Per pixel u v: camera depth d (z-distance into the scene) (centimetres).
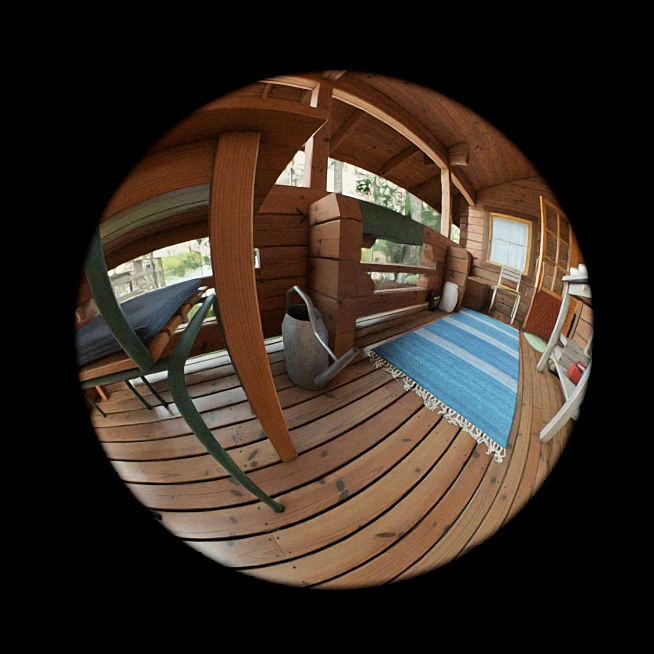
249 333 19.1
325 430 49.7
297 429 49.3
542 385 48.1
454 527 13.4
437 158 93.7
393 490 29.9
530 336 115.1
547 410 31.3
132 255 26.6
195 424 12.1
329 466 38.1
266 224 63.7
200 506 17.1
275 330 89.6
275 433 29.5
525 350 89.3
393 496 28.2
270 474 33.6
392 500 27.1
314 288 83.0
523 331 130.5
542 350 84.3
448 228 144.4
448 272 163.7
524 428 32.0
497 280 190.4
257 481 30.7
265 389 23.8
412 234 91.3
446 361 83.0
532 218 87.0
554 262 66.9
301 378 64.4
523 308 154.9
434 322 136.8
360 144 120.8
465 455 34.2
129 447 17.7
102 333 6.2
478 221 183.6
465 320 145.4
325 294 76.2
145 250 30.2
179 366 12.3
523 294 150.3
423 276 162.0
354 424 52.1
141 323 9.9
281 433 30.4
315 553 13.6
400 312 155.0
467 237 215.9
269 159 15.5
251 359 20.6
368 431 49.3
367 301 118.5
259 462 36.5
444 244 149.6
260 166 17.1
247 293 17.1
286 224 68.5
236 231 13.5
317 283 78.5
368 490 30.9
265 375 22.8
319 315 65.1
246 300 17.3
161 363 11.6
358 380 72.7
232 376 68.9
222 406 53.0
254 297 17.8
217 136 6.5
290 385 68.2
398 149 124.2
